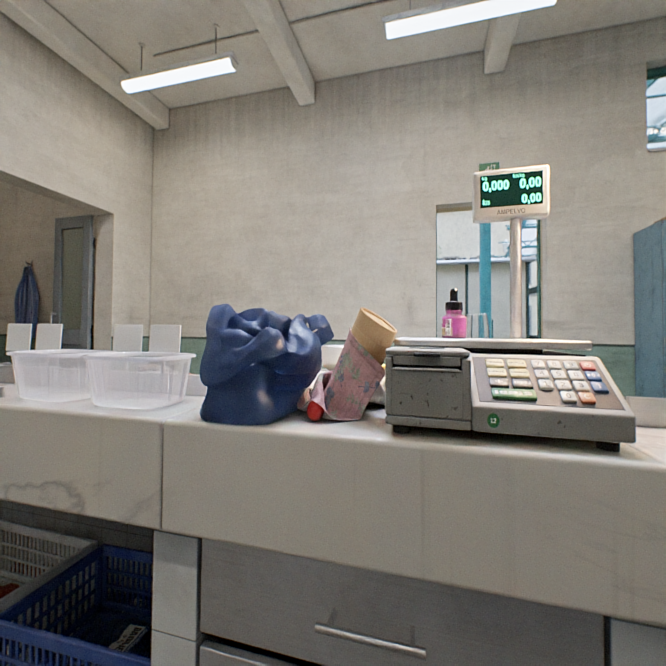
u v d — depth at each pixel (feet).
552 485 1.521
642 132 10.097
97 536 5.506
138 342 3.037
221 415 1.974
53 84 10.725
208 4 9.827
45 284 14.401
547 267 10.646
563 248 10.547
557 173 10.644
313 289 12.607
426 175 11.668
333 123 12.579
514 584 1.549
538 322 11.303
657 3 9.642
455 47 11.205
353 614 1.864
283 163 13.054
